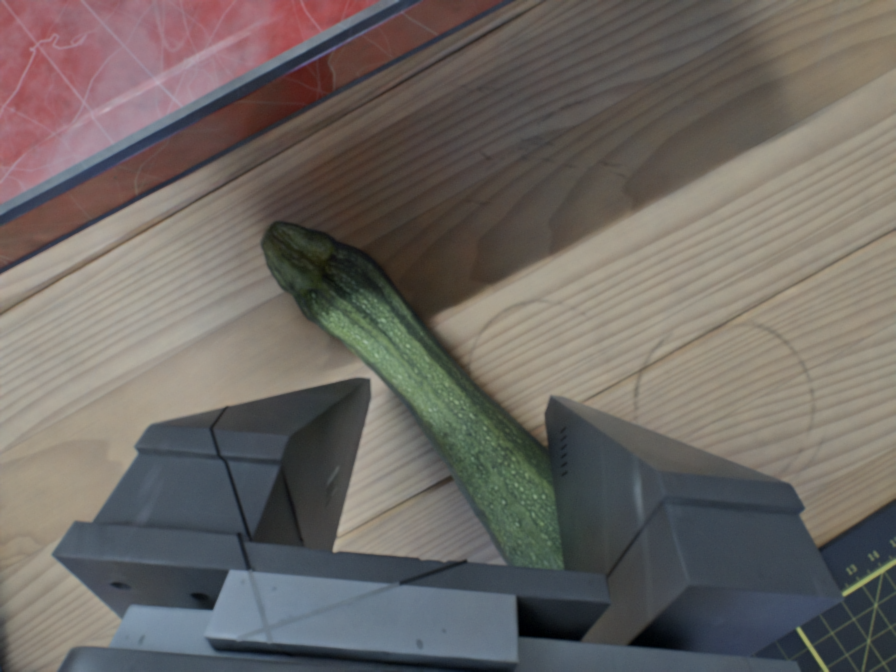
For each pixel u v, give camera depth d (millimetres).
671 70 188
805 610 76
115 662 56
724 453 186
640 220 188
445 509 189
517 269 189
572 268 189
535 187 189
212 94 91
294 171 192
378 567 66
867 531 181
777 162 187
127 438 193
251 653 62
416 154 191
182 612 65
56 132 94
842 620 181
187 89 92
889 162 185
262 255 192
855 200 186
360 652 60
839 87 186
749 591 72
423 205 191
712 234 187
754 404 186
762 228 187
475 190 190
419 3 93
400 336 165
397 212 191
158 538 67
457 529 189
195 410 192
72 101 94
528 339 189
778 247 186
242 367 192
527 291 189
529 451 161
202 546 66
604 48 189
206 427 84
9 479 194
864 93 186
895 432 184
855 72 186
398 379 166
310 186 192
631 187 188
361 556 67
